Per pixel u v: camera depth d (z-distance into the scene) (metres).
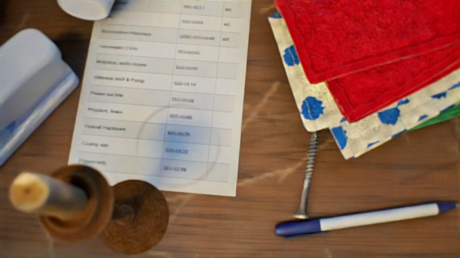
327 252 0.355
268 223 0.361
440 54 0.349
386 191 0.367
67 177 0.229
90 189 0.228
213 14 0.410
